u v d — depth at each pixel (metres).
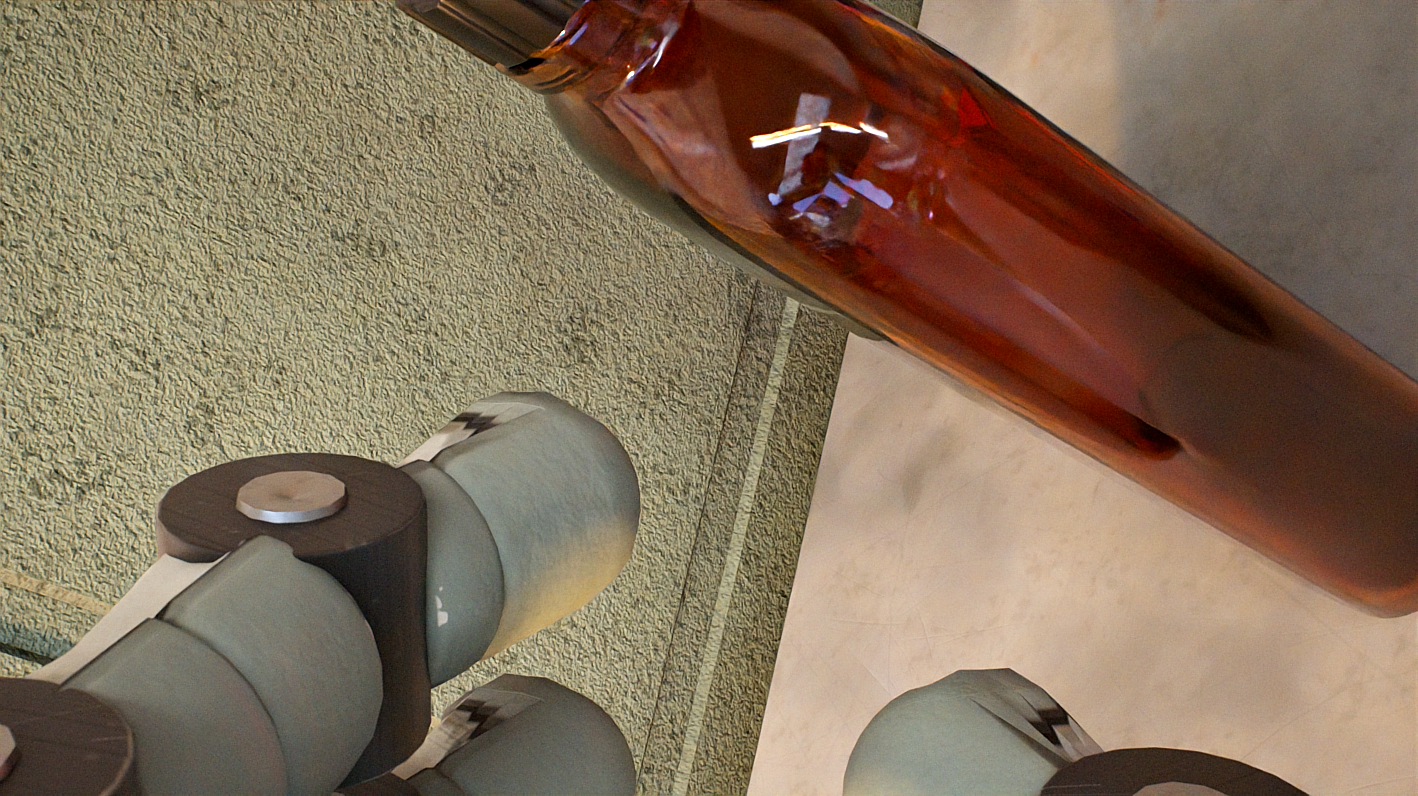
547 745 0.126
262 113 0.465
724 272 0.553
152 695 0.090
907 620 0.482
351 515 0.107
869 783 0.128
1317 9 0.462
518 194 0.510
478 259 0.500
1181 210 0.468
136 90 0.446
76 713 0.087
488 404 0.125
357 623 0.103
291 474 0.111
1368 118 0.440
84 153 0.437
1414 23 0.441
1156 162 0.479
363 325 0.478
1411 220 0.422
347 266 0.476
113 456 0.435
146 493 0.439
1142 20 0.500
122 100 0.443
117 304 0.439
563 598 0.120
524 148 0.512
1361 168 0.436
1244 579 0.419
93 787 0.082
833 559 0.509
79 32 0.439
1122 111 0.494
